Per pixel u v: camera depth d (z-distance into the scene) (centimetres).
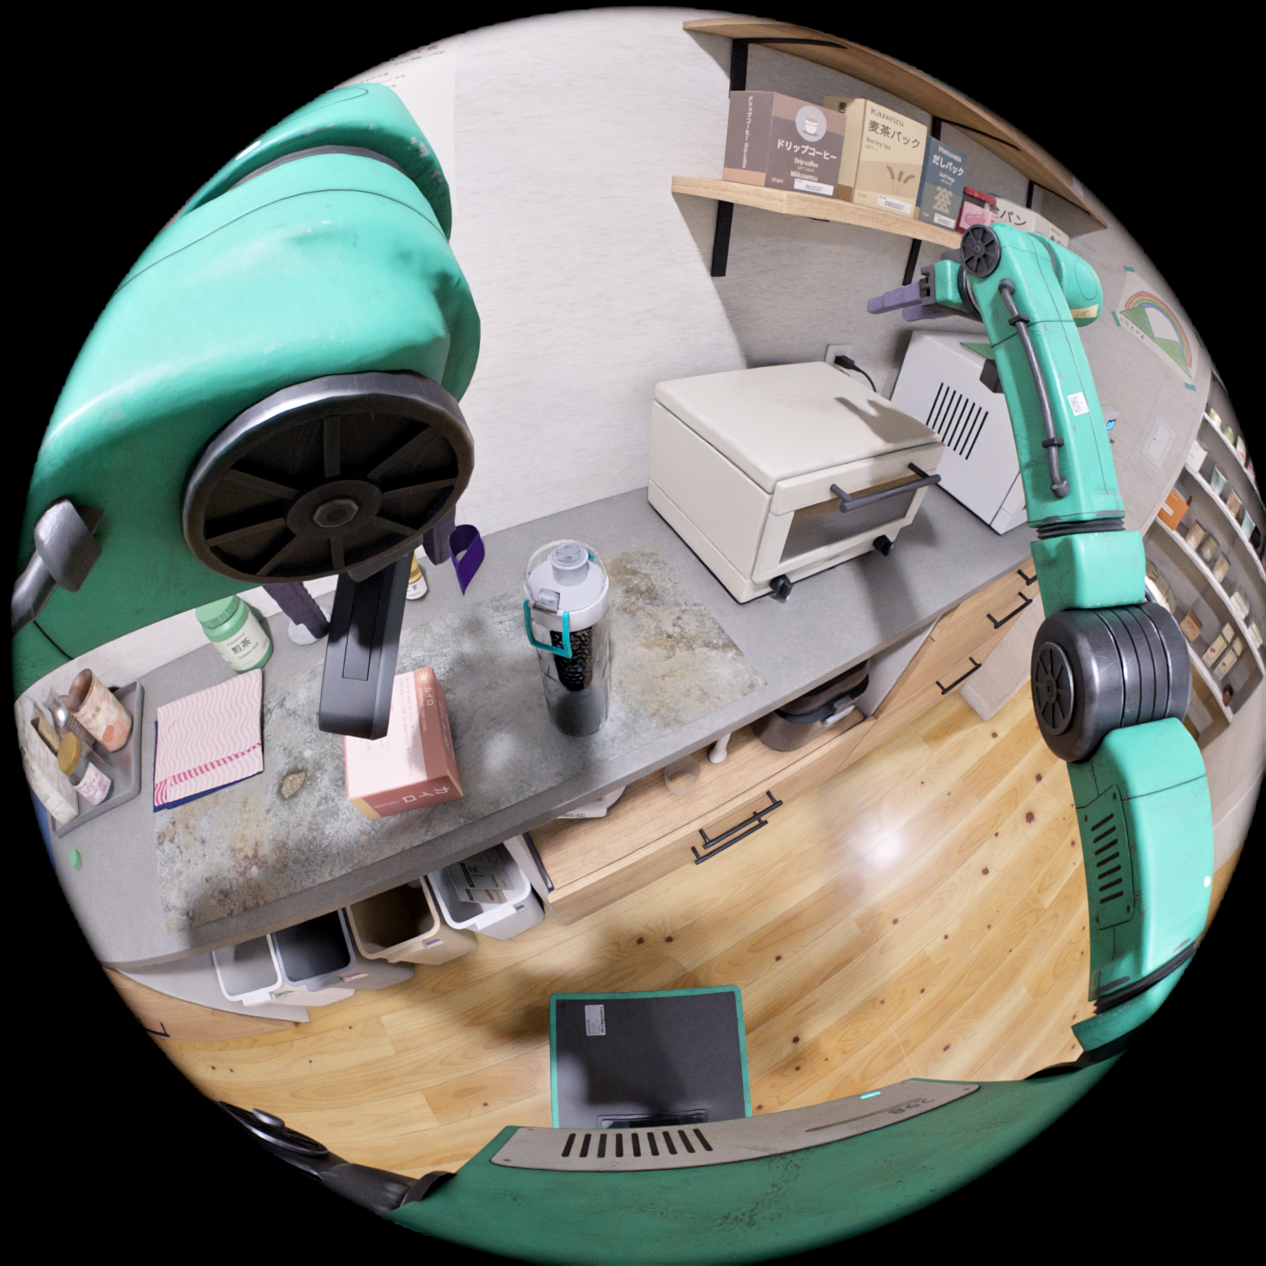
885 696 112.2
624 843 97.3
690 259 61.2
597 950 117.4
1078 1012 95.0
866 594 75.3
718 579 75.5
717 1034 86.5
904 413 68.6
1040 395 22.9
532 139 40.2
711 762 109.2
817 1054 100.5
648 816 101.1
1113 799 18.8
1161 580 158.2
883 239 70.2
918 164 44.9
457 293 6.0
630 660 65.5
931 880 129.2
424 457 6.2
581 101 38.0
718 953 117.9
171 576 5.3
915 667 100.3
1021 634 140.7
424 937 82.7
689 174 51.0
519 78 32.5
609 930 120.8
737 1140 16.9
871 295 79.4
